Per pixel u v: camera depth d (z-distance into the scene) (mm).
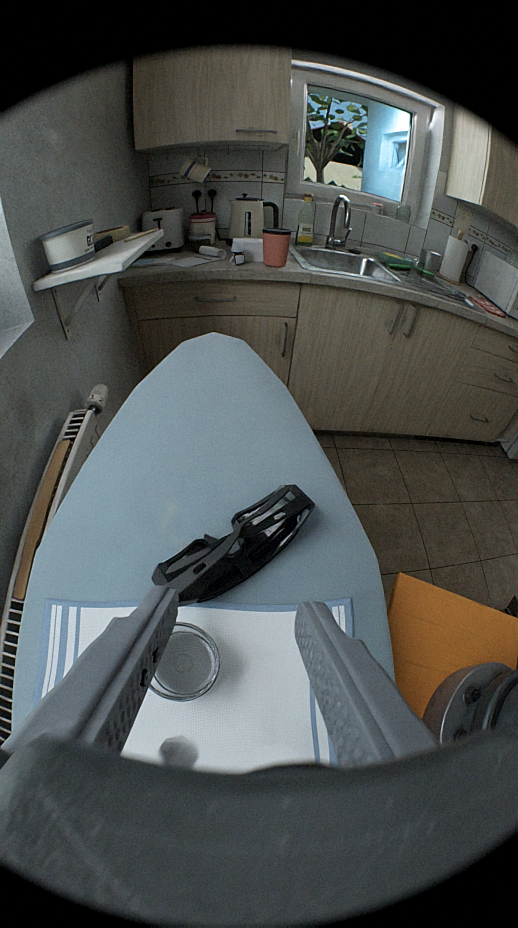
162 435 359
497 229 793
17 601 355
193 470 330
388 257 977
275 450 346
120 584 258
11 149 164
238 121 488
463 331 923
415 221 1014
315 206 972
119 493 312
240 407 386
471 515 1293
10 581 372
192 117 464
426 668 282
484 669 232
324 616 102
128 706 56
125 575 263
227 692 209
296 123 647
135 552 276
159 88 326
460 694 222
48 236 337
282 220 1048
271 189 914
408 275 973
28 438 476
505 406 1215
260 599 254
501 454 1548
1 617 368
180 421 372
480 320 826
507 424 1414
